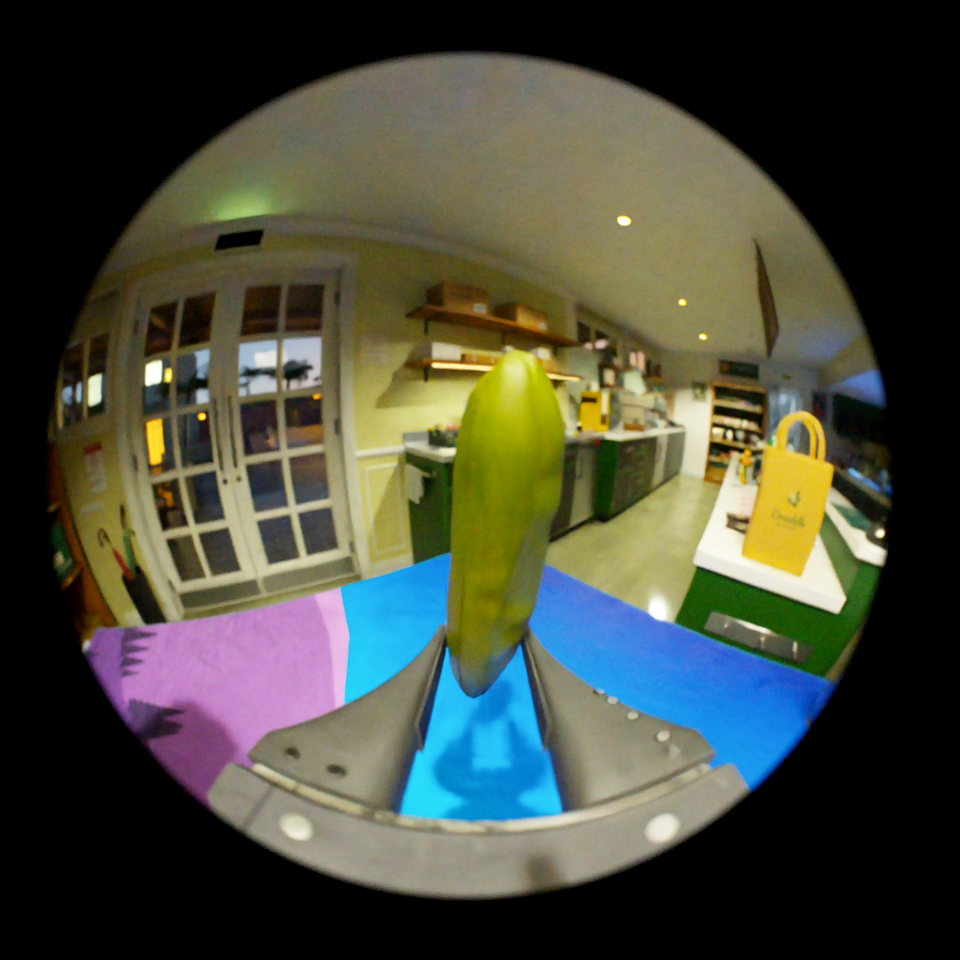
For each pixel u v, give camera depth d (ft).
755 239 1.968
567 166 2.409
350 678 1.220
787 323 4.293
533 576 0.303
